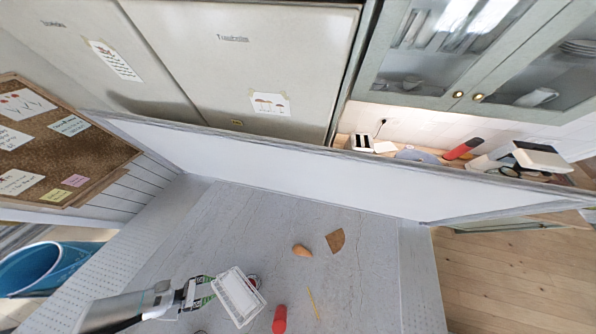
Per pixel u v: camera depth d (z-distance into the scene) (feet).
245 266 2.858
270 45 1.318
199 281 2.030
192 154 2.950
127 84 2.203
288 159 2.242
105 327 1.397
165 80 1.962
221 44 1.406
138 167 3.739
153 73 1.905
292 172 2.625
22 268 3.742
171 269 2.816
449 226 5.128
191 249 3.025
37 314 2.433
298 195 3.785
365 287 2.685
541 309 4.273
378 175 2.063
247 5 1.131
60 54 1.989
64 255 3.603
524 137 3.448
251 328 2.357
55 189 2.625
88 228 5.488
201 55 1.546
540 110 2.112
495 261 4.989
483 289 4.535
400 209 3.025
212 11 1.201
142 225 3.311
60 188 2.677
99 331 1.380
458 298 4.400
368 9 1.092
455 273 4.773
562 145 3.406
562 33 1.486
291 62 1.402
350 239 3.173
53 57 2.068
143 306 1.568
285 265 2.875
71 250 3.774
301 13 1.090
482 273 4.781
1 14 1.668
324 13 1.063
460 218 2.653
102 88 2.428
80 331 1.313
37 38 1.844
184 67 1.720
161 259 2.913
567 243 5.356
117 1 1.351
